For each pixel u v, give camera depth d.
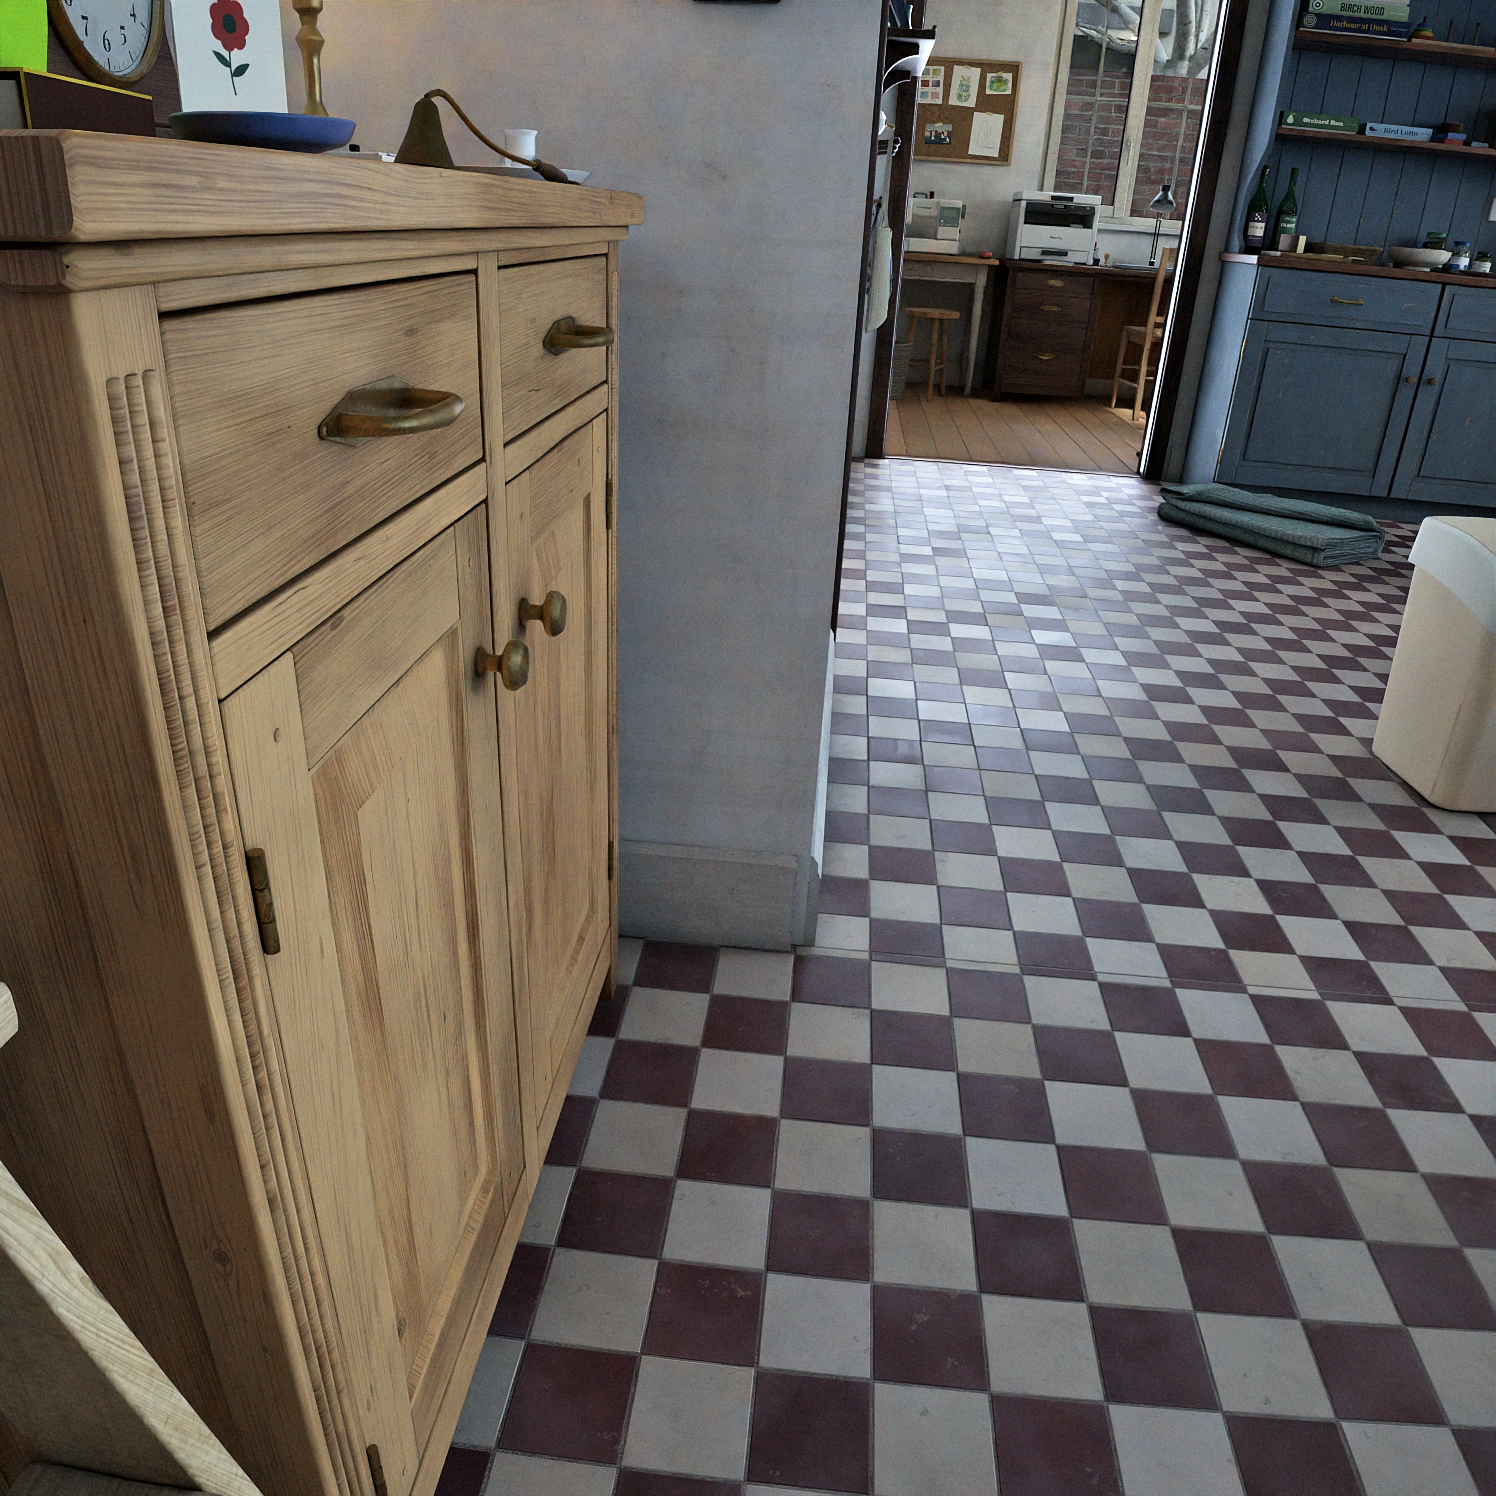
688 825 1.418
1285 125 3.666
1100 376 6.618
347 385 0.495
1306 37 3.517
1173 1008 1.395
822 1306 0.985
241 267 0.380
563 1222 1.055
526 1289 0.984
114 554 0.340
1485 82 3.716
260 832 0.451
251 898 0.444
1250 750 2.119
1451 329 3.706
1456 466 3.905
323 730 0.503
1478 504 3.951
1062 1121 1.208
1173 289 4.182
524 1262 1.010
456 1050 0.750
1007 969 1.455
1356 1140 1.194
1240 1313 0.991
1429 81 3.736
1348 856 1.765
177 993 0.415
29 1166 0.479
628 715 1.358
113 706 0.363
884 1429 0.881
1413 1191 1.129
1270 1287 1.017
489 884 0.793
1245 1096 1.254
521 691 0.835
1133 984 1.438
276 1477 0.560
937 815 1.824
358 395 0.503
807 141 1.068
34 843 0.399
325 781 0.525
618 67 1.054
